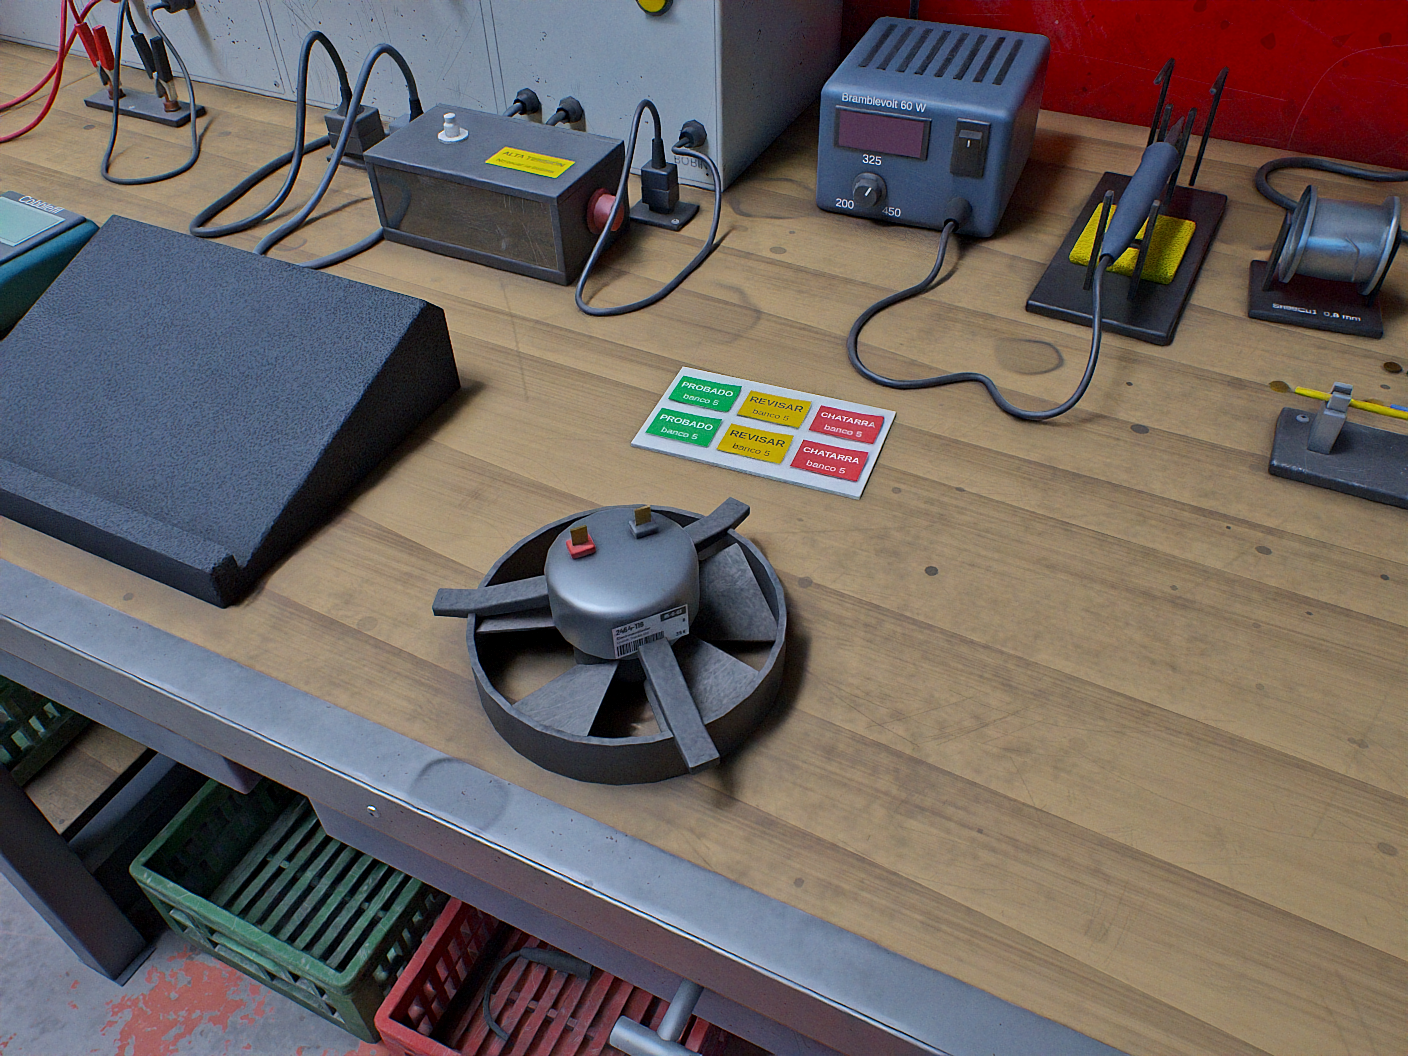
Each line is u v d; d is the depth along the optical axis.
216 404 0.547
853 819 0.412
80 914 1.178
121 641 0.483
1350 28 0.725
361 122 0.782
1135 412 0.580
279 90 0.884
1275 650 0.464
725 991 0.395
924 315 0.649
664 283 0.681
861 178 0.705
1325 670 0.456
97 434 0.551
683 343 0.634
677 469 0.556
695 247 0.710
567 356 0.628
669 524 0.443
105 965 1.234
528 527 0.529
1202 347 0.619
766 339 0.635
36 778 1.244
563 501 0.541
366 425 0.545
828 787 0.422
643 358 0.625
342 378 0.542
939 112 0.662
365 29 0.807
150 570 0.505
